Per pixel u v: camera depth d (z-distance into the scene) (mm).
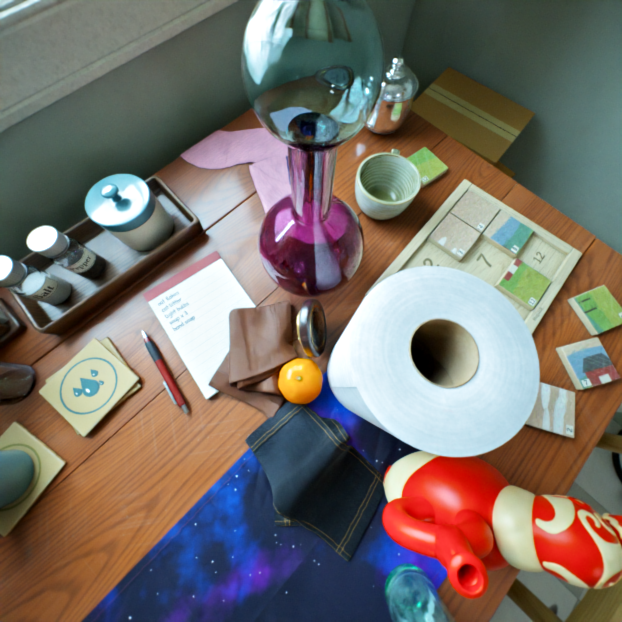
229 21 488
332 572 330
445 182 504
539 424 374
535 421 375
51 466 352
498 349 181
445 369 218
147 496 349
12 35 324
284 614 317
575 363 400
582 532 206
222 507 347
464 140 698
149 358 400
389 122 492
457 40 789
